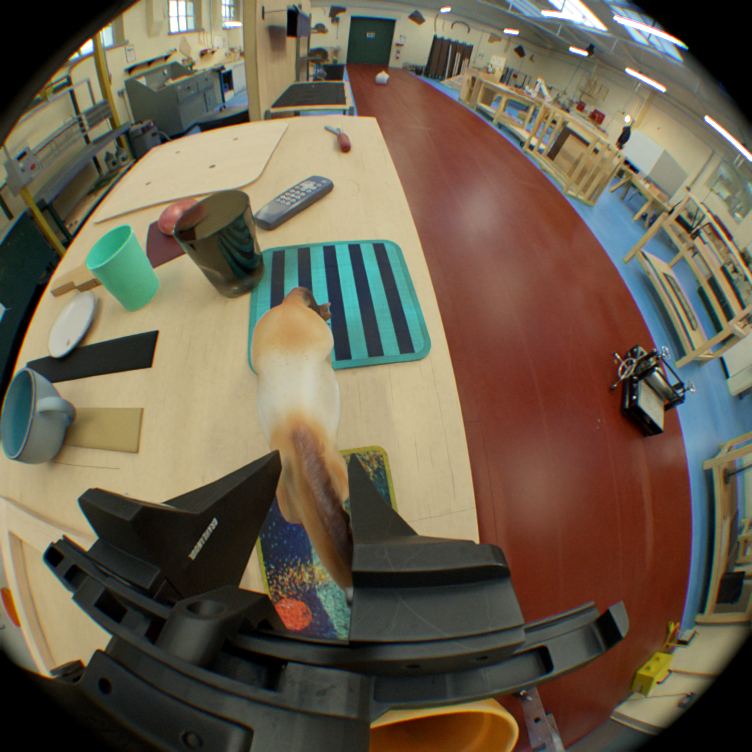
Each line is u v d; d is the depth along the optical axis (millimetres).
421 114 2988
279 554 210
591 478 1123
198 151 474
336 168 453
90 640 108
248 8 409
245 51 708
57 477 189
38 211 700
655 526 1014
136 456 225
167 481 222
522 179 2335
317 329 157
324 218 381
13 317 717
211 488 81
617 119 3980
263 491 103
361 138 535
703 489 1127
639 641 659
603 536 1000
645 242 1707
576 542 989
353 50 6248
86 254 329
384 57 6663
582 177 2399
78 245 340
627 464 1169
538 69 5794
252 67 831
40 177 751
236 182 403
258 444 250
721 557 661
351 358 289
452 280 1497
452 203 1847
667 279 1723
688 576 814
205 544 66
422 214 1730
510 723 62
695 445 1285
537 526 1019
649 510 1058
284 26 913
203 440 244
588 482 1114
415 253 367
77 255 328
